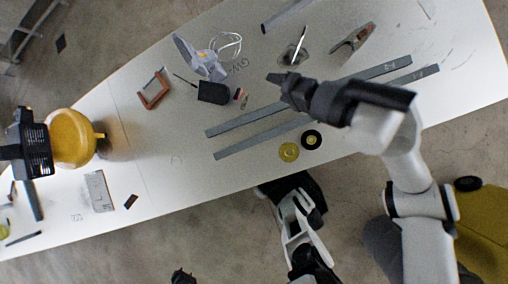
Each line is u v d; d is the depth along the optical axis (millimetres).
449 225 258
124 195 944
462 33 530
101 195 980
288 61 678
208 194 829
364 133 225
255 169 765
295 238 680
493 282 790
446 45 551
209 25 722
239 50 705
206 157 806
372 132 219
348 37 599
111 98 877
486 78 531
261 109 686
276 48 681
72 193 1047
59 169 1048
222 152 744
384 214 1380
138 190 916
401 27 577
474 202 1012
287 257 639
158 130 840
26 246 1336
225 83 742
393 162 274
